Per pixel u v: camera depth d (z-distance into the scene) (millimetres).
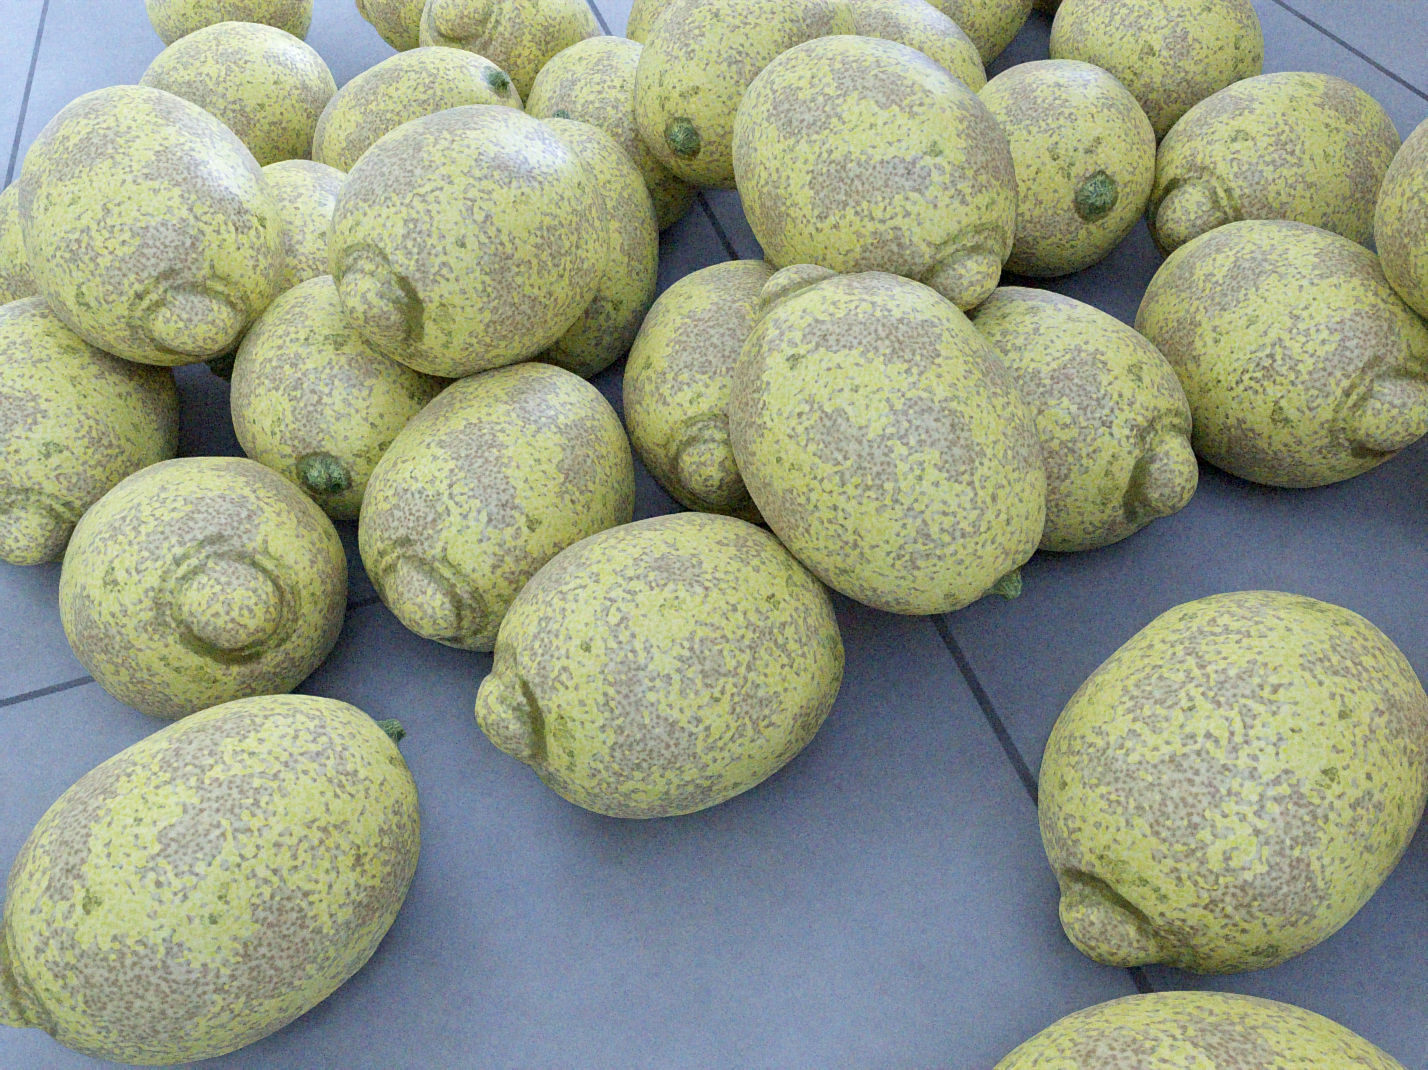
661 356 367
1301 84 427
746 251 518
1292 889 248
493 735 301
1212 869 249
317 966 275
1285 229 374
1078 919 269
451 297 345
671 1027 297
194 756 272
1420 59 570
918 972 301
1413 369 350
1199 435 381
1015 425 305
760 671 298
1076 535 354
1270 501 393
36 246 374
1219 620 274
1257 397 358
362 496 388
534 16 531
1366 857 253
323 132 507
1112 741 265
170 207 367
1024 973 298
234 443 465
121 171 367
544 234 354
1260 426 361
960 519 296
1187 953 262
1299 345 351
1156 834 254
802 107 346
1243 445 368
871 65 344
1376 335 347
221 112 533
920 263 343
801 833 330
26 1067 307
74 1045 267
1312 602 279
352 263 347
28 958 258
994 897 312
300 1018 308
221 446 465
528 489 339
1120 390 339
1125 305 468
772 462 309
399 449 352
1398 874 305
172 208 367
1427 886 303
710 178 446
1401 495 390
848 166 337
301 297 391
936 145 335
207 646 323
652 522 318
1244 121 420
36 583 424
